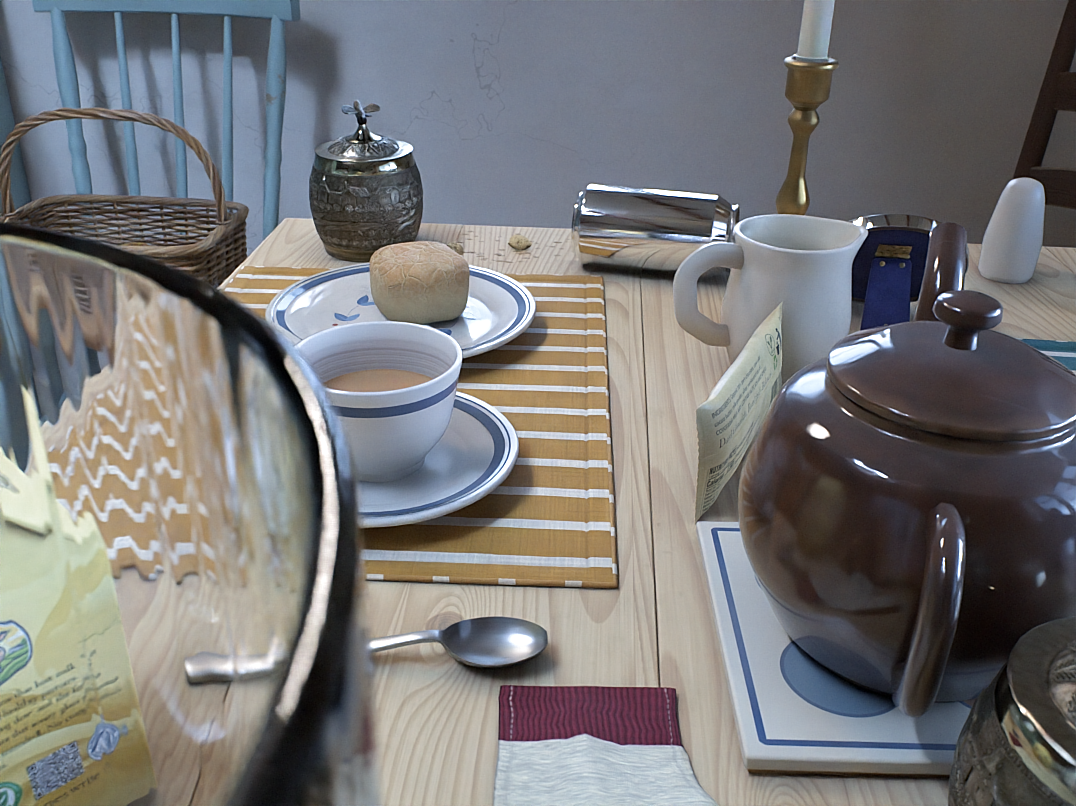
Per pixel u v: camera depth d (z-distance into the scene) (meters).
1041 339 0.724
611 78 1.700
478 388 0.637
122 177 1.843
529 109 1.733
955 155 1.716
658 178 1.770
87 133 1.810
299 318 0.704
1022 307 0.777
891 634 0.351
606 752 0.373
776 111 1.705
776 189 1.764
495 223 1.830
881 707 0.387
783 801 0.360
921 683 0.316
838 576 0.354
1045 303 0.785
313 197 0.830
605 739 0.380
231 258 1.555
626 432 0.595
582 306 0.760
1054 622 0.317
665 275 0.827
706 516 0.519
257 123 1.780
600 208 0.800
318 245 0.880
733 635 0.423
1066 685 0.288
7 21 1.730
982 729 0.302
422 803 0.357
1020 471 0.337
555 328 0.722
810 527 0.360
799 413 0.378
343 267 0.776
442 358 0.541
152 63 1.745
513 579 0.466
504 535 0.497
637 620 0.446
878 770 0.366
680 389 0.645
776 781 0.368
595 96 1.715
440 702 0.401
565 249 0.881
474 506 0.519
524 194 1.801
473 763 0.373
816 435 0.365
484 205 1.816
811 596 0.366
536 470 0.551
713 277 0.825
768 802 0.360
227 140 1.677
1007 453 0.341
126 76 1.676
